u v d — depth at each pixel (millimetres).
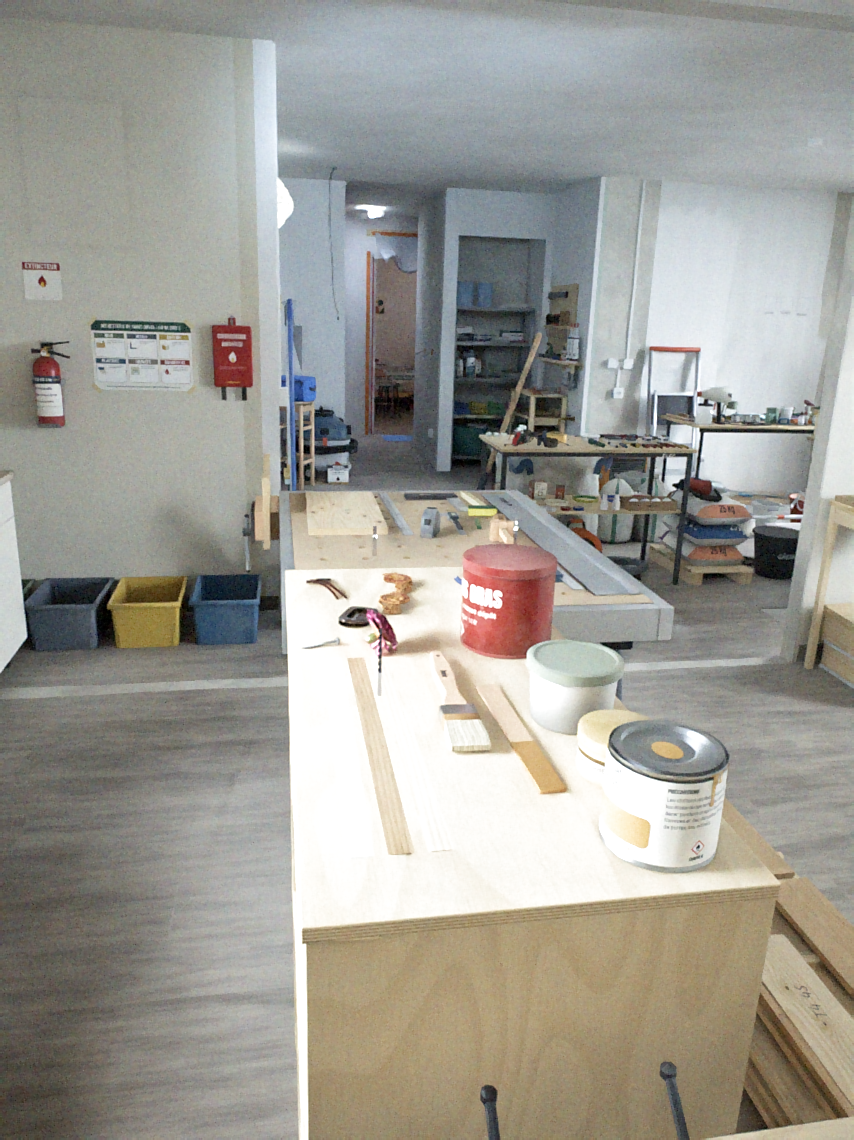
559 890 668
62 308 3665
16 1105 1594
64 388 3757
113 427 3840
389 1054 668
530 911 649
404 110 4654
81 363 3741
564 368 7256
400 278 14492
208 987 1885
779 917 1944
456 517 2337
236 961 1963
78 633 3661
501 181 7001
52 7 3210
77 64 3421
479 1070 689
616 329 6945
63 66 3415
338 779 813
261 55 3526
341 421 7461
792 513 6296
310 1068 658
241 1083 1655
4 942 1996
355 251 9730
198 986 1887
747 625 4267
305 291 7477
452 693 977
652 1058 719
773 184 6681
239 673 3504
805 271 7086
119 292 3686
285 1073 1680
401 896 655
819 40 3282
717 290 7000
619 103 4343
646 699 3394
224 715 3140
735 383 7260
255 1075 1673
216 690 3342
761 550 5053
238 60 3516
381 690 1008
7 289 3607
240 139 3600
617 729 739
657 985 697
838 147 5223
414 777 821
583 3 2980
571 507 4768
